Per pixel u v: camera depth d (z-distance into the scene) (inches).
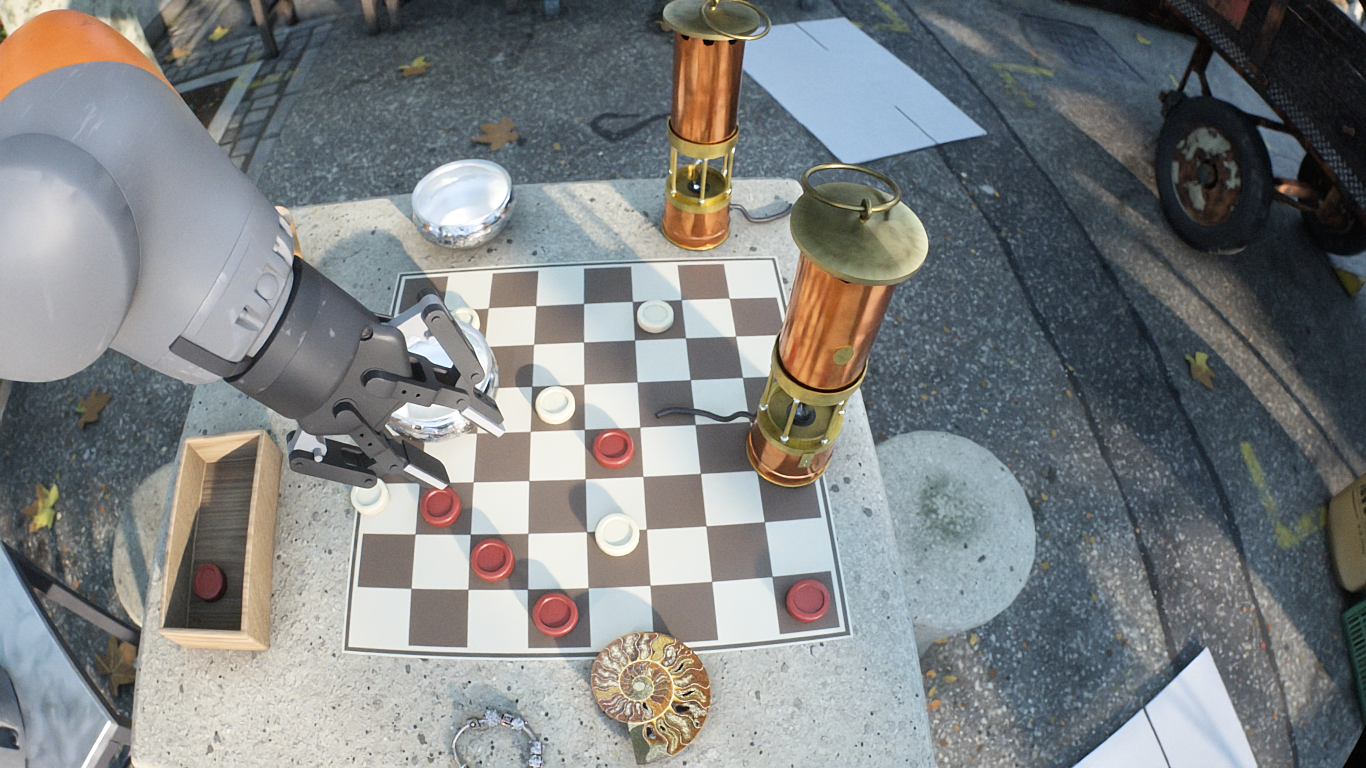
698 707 19.24
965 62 100.32
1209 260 76.30
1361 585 43.00
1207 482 56.09
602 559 22.49
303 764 17.61
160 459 55.14
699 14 21.83
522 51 95.66
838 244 15.85
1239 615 47.26
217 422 24.85
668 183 29.52
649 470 24.44
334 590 21.29
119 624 32.51
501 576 21.67
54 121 6.49
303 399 12.56
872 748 18.81
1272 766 37.24
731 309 28.75
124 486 53.06
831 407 23.23
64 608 44.79
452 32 100.23
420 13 105.35
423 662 20.12
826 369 18.89
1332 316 72.35
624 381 26.58
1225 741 39.90
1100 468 57.35
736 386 26.57
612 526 22.78
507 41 97.70
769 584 22.09
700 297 29.08
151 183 8.31
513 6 102.23
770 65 93.94
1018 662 47.12
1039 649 47.62
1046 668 46.62
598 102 87.21
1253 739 39.49
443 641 20.57
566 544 22.75
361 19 105.55
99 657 42.60
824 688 20.03
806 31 101.13
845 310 16.91
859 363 19.02
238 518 22.31
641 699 19.35
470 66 93.30
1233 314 70.44
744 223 31.79
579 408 25.84
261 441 22.49
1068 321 67.91
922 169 81.53
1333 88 39.94
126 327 9.15
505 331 27.82
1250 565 50.21
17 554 24.20
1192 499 55.03
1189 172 73.95
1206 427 60.05
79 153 6.73
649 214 31.96
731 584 22.08
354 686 19.41
